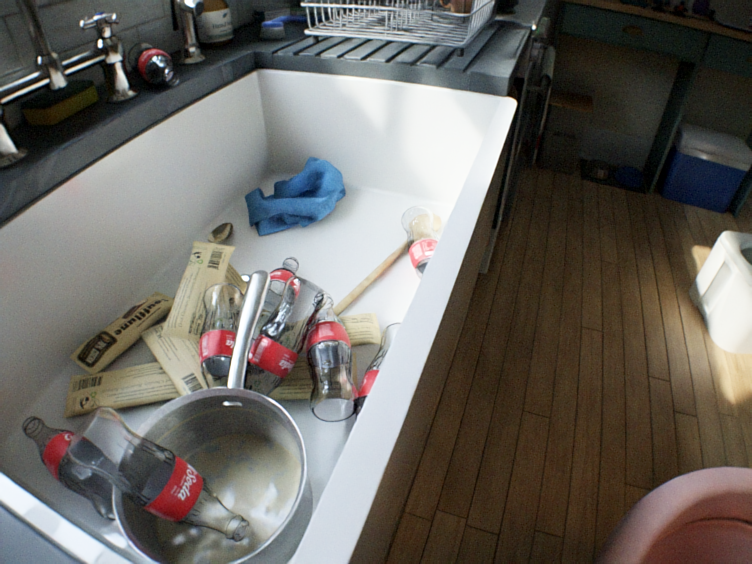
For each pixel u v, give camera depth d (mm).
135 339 548
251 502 411
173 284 646
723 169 1970
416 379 279
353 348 565
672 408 1257
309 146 835
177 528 386
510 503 1058
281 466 441
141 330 556
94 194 511
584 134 2152
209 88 671
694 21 1600
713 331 1462
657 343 1452
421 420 382
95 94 567
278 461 445
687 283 1691
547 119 2172
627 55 2074
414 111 722
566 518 1027
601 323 1519
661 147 2101
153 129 578
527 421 1233
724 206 2087
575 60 2190
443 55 722
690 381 1330
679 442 1170
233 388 410
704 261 1805
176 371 492
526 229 1928
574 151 2227
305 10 1055
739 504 599
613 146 2401
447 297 334
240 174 808
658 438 1183
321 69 735
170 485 326
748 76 1663
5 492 207
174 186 650
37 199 439
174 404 396
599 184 2266
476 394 1300
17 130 512
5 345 429
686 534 654
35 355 472
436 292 337
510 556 961
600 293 1634
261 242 725
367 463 237
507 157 1297
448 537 997
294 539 360
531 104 2434
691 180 2074
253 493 418
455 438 1194
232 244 720
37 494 397
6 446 434
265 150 867
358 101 743
